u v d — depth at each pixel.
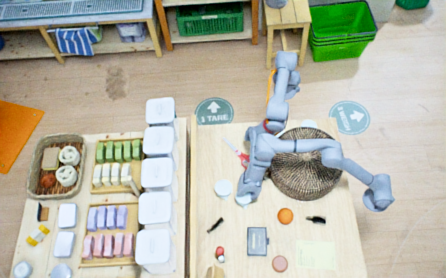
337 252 1.590
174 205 1.692
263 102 3.022
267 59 3.079
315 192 1.588
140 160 1.932
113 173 1.846
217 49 3.298
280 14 2.830
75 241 1.767
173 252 1.547
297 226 1.648
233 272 1.572
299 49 3.255
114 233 1.767
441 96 2.970
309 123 1.808
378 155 2.763
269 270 1.569
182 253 1.593
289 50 3.255
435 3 3.428
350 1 3.063
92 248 1.718
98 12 2.889
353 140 2.828
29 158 2.886
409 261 2.413
